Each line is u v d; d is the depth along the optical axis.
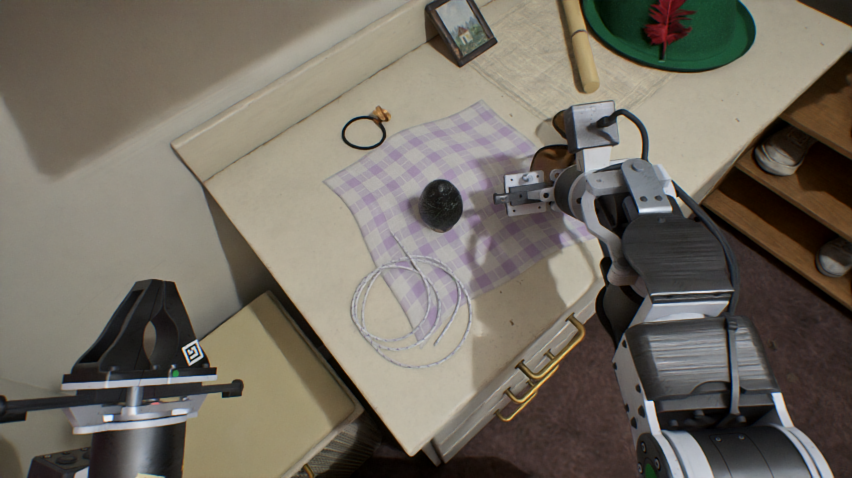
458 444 0.931
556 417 1.275
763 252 1.468
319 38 0.626
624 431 1.249
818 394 1.265
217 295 0.852
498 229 0.580
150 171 0.591
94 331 0.711
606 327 0.380
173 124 0.569
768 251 1.403
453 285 0.548
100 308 0.688
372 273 0.554
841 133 1.088
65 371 0.727
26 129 0.468
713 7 0.648
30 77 0.441
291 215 0.607
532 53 0.721
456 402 0.487
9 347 0.628
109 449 0.300
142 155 0.570
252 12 0.541
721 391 0.276
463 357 0.508
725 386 0.276
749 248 1.477
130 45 0.479
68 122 0.489
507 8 0.776
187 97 0.558
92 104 0.493
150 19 0.475
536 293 0.538
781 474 0.244
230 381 0.781
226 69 0.567
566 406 1.287
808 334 1.342
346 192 0.618
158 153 0.582
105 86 0.490
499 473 1.219
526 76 0.699
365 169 0.634
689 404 0.277
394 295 0.545
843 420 1.232
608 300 0.372
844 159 1.289
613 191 0.375
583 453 1.230
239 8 0.528
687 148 0.622
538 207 0.526
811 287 1.406
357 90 0.706
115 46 0.471
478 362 0.505
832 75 1.172
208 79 0.560
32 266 0.572
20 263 0.559
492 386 0.604
